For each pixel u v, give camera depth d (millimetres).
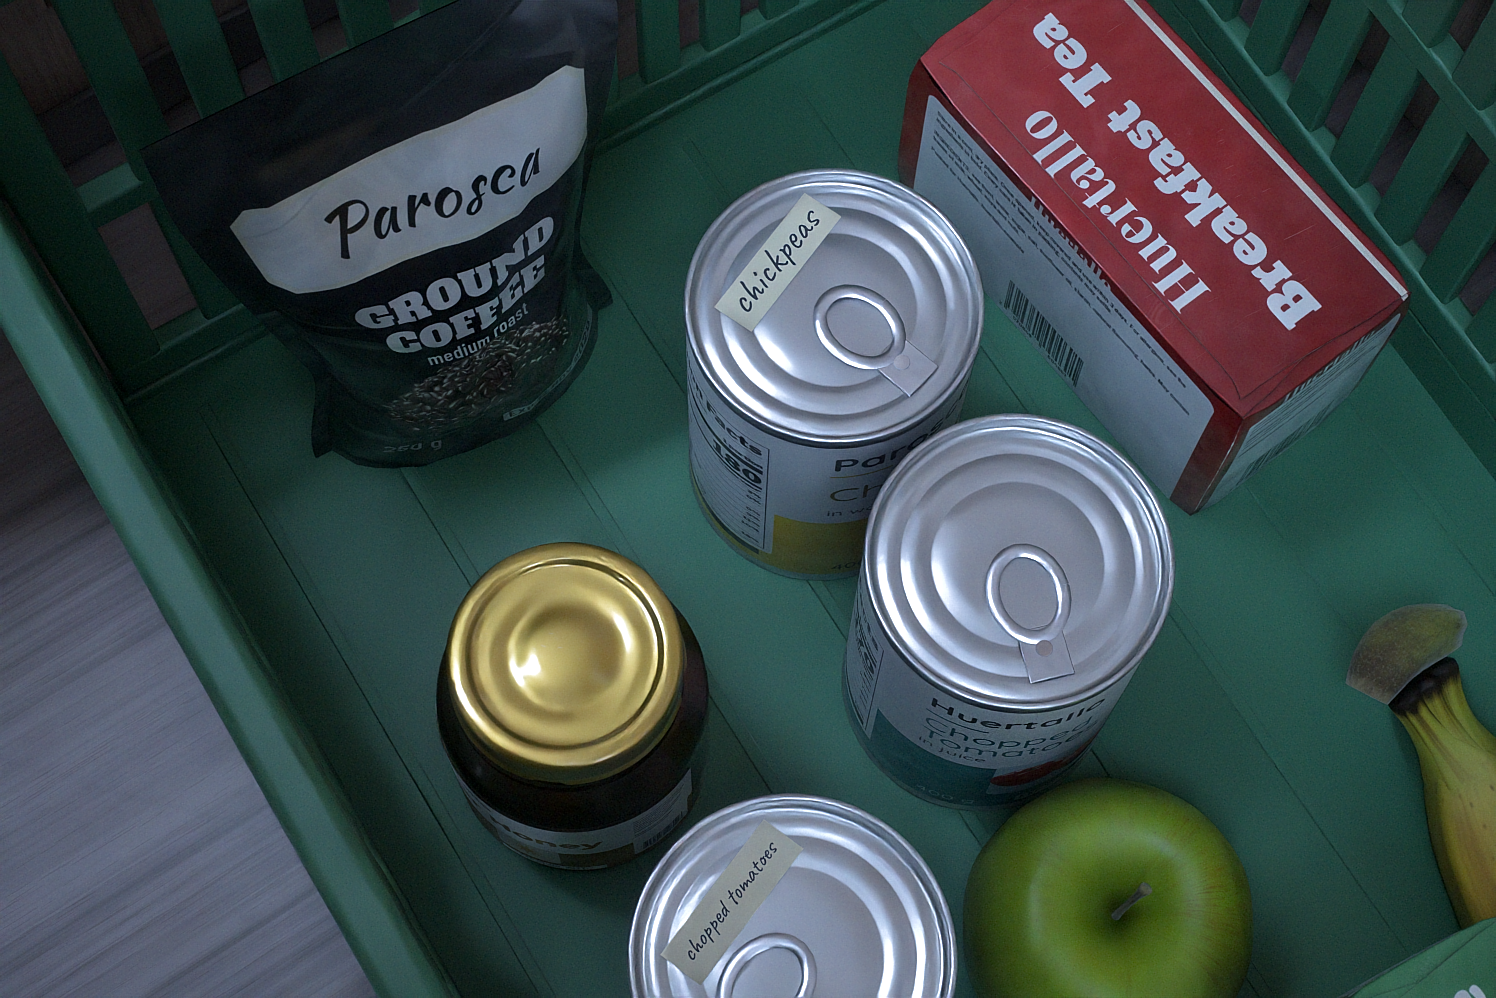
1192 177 657
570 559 598
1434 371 711
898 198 622
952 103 664
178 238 653
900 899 563
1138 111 664
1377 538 706
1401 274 696
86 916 677
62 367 478
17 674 699
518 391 666
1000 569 587
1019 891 606
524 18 562
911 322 611
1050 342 709
